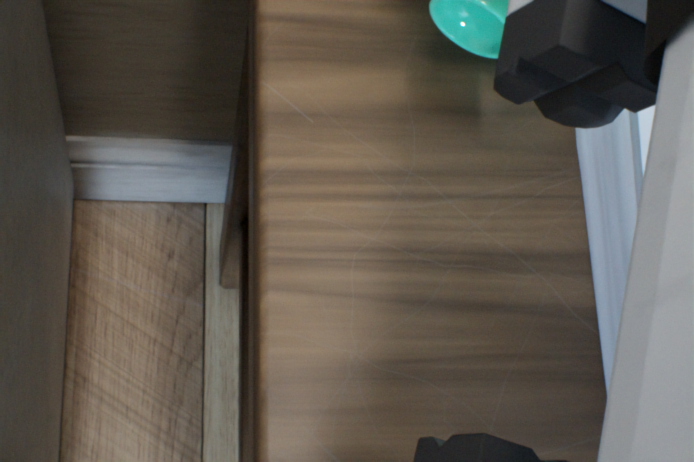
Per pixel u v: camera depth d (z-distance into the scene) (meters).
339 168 0.351
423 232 0.348
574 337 0.344
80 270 1.104
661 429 0.097
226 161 1.060
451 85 0.366
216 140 1.046
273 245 0.340
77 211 1.123
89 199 1.128
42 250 0.824
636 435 0.099
